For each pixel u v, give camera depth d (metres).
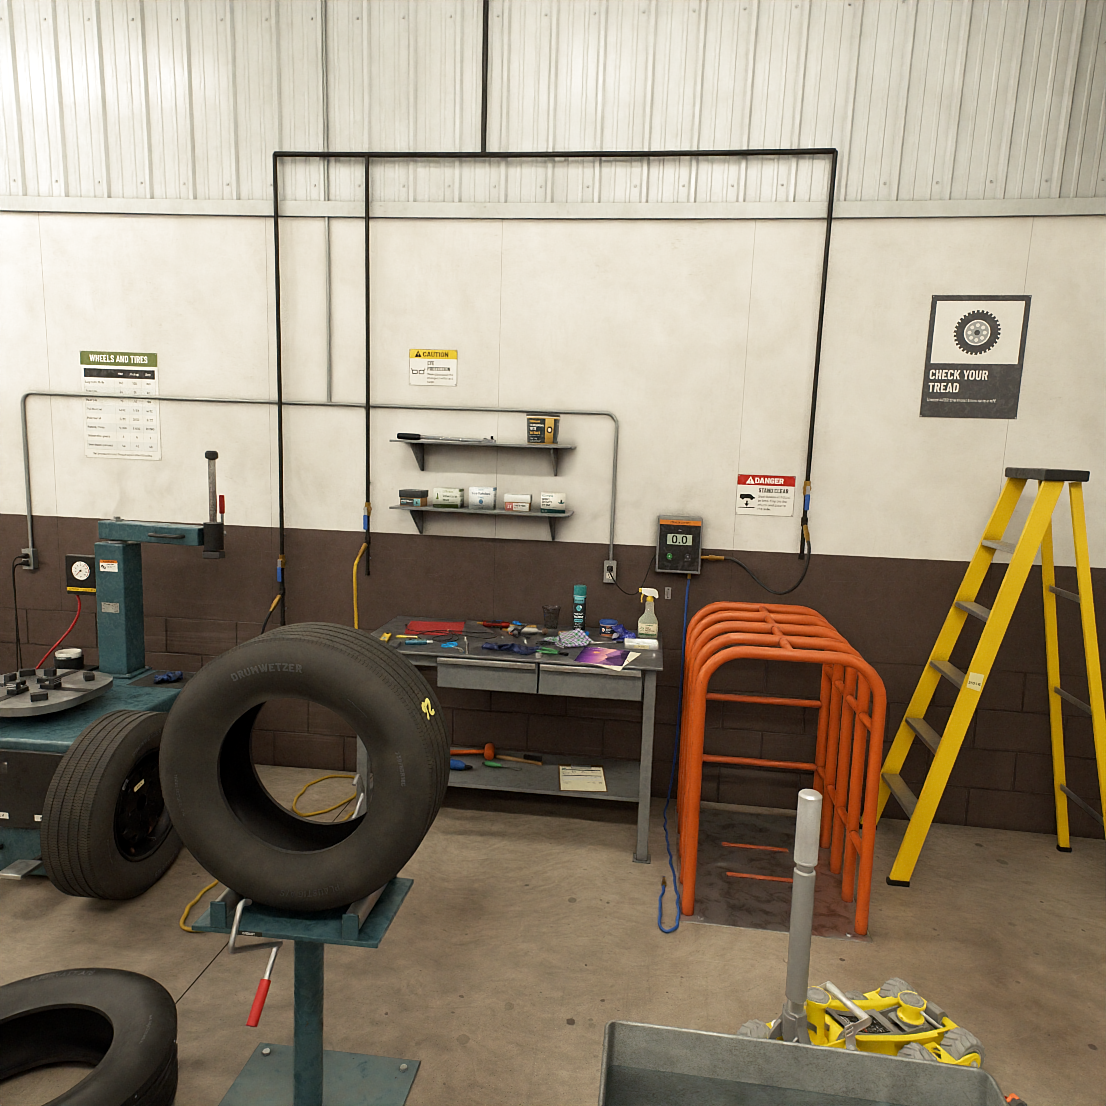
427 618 4.296
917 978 2.935
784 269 3.894
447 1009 2.680
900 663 4.074
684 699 4.052
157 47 4.113
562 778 3.993
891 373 3.898
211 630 4.498
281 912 2.124
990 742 4.068
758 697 4.015
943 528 3.962
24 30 4.183
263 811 2.282
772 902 3.362
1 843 3.345
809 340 3.922
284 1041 2.525
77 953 2.920
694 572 4.039
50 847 2.967
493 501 4.054
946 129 3.735
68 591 4.113
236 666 1.994
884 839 3.959
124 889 3.137
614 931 3.130
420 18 3.946
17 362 4.428
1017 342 3.813
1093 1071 2.547
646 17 3.824
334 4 3.983
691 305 3.966
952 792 4.123
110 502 4.472
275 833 2.291
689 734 3.383
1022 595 3.960
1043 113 3.682
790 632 3.492
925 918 3.309
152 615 4.532
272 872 2.063
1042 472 3.347
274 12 4.010
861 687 3.268
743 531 4.079
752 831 3.970
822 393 3.947
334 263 4.151
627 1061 2.052
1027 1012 2.791
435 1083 2.380
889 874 3.635
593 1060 2.486
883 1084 1.978
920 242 3.808
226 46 4.074
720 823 4.040
